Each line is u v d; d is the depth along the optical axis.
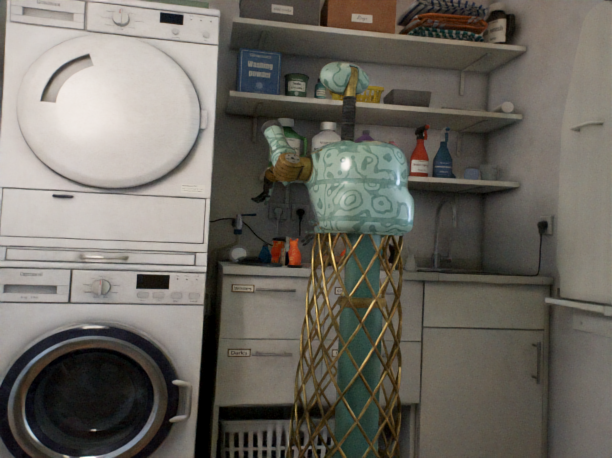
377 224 1.675
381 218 1.679
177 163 1.844
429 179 2.491
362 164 1.673
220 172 2.666
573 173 2.087
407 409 2.262
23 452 1.729
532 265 2.434
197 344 1.868
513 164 2.628
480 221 2.879
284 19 2.423
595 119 1.992
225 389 2.071
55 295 1.795
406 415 2.269
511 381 2.259
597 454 2.012
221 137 2.671
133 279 1.835
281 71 2.729
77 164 1.777
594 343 2.044
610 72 1.938
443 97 2.865
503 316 2.262
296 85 2.464
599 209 1.943
